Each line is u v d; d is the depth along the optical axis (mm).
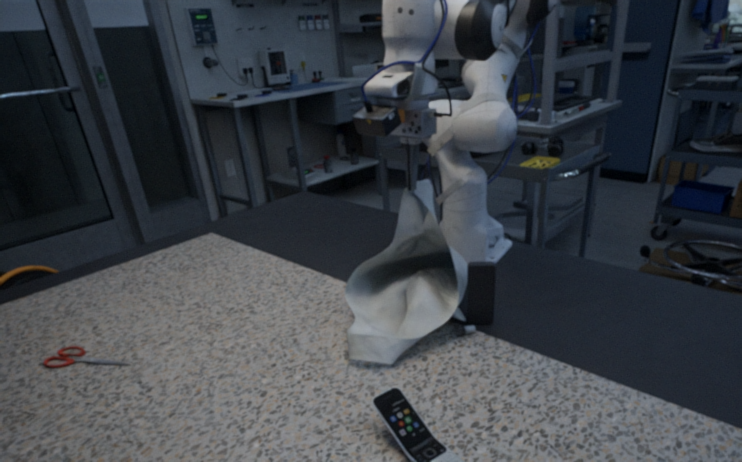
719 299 1107
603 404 829
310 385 909
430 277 1079
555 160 2014
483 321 1056
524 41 1227
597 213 3751
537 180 1895
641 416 800
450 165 1218
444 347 994
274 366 965
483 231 1281
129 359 1009
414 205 1006
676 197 3137
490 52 879
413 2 804
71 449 796
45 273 1914
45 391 931
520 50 1187
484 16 835
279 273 1326
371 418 826
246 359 990
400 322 1069
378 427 807
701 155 2856
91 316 1172
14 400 912
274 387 909
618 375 894
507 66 1185
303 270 1335
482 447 759
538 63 5571
